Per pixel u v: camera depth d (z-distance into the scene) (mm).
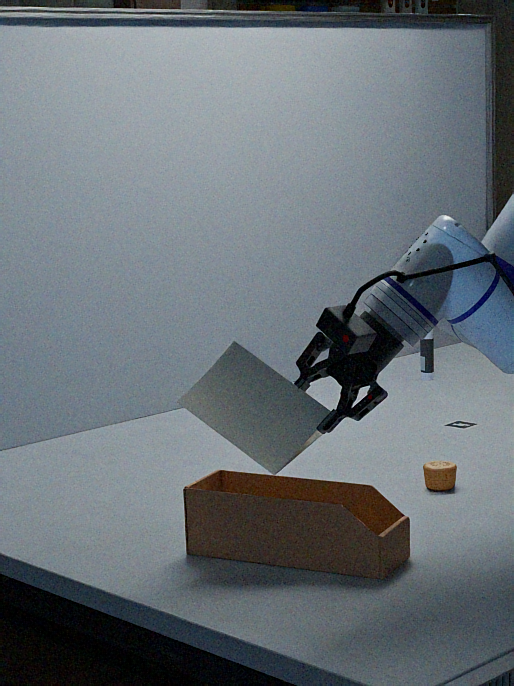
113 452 2666
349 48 3274
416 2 5522
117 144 2834
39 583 2033
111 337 2872
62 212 2757
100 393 2867
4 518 2270
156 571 1991
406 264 1967
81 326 2816
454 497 2296
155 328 2951
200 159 2991
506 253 2105
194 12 2913
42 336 2753
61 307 2778
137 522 2223
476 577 1920
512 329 1978
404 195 3461
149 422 2901
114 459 2615
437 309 1963
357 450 2616
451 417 2848
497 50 5722
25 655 3632
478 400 2993
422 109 3476
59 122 2731
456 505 2252
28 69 2670
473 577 1920
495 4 5697
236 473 2117
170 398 2999
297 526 1965
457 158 3590
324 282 3294
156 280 2940
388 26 3360
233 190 3065
